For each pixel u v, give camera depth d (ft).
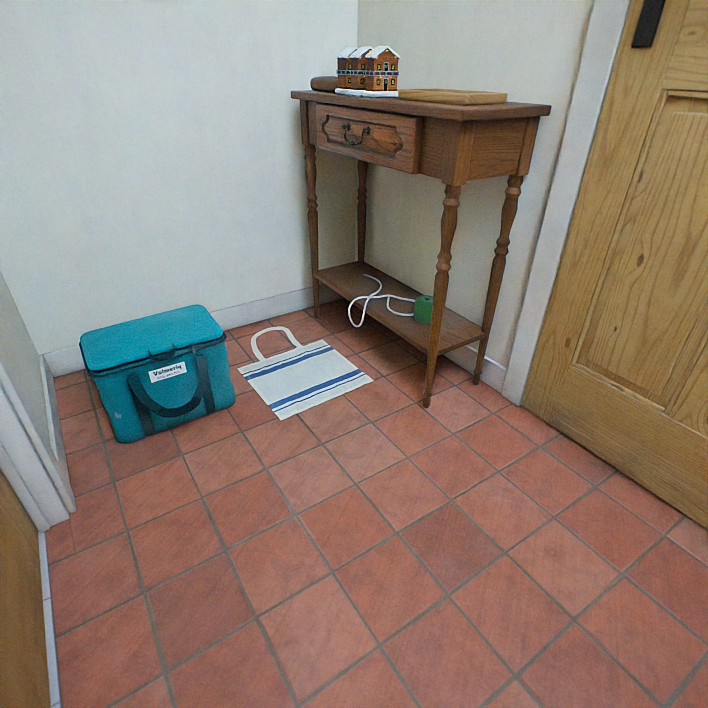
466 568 3.043
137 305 4.973
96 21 3.715
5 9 3.403
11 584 2.378
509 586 2.938
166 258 4.911
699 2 2.473
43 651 2.497
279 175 5.183
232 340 5.500
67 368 4.832
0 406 2.707
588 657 2.591
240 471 3.734
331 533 3.252
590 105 3.086
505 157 3.415
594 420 3.815
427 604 2.834
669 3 2.581
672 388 3.230
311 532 3.257
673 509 3.468
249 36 4.373
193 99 4.357
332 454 3.918
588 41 2.979
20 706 1.990
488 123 3.166
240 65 4.445
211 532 3.251
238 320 5.724
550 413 4.186
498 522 3.349
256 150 4.910
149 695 2.408
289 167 5.205
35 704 2.152
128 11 3.797
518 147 3.442
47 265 4.324
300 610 2.792
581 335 3.686
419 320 4.528
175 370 3.874
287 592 2.888
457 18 3.824
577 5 3.024
